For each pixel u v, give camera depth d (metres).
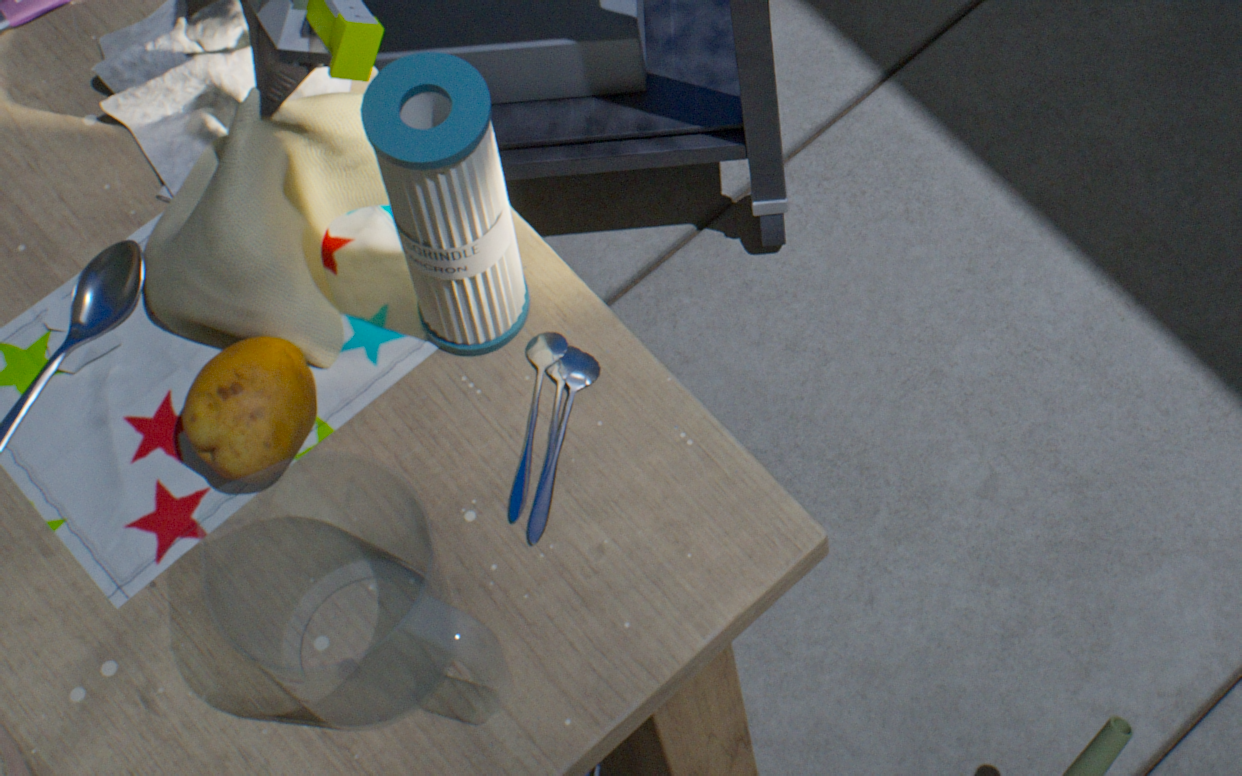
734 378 2.419
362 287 1.519
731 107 2.331
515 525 1.441
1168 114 2.594
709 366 2.425
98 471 1.450
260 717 1.377
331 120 1.410
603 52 2.267
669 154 2.324
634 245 2.493
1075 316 2.466
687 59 2.358
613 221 2.507
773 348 2.437
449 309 1.445
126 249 1.507
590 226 2.503
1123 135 2.579
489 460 1.462
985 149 2.565
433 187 1.317
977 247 2.504
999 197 2.535
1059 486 2.369
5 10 1.607
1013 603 2.305
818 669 2.266
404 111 1.317
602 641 1.406
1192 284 2.488
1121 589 2.316
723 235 2.502
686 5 2.390
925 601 2.304
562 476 1.458
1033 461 2.382
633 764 1.870
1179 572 2.327
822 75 2.607
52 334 1.496
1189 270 2.497
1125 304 2.474
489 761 1.368
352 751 1.368
